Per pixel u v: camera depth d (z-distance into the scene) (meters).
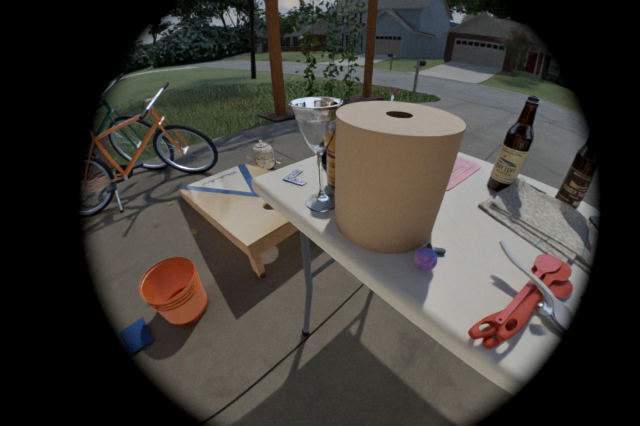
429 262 0.325
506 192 0.492
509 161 0.490
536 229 0.406
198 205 1.405
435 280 0.332
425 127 0.286
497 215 0.452
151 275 0.921
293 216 0.465
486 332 0.247
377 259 0.364
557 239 0.379
